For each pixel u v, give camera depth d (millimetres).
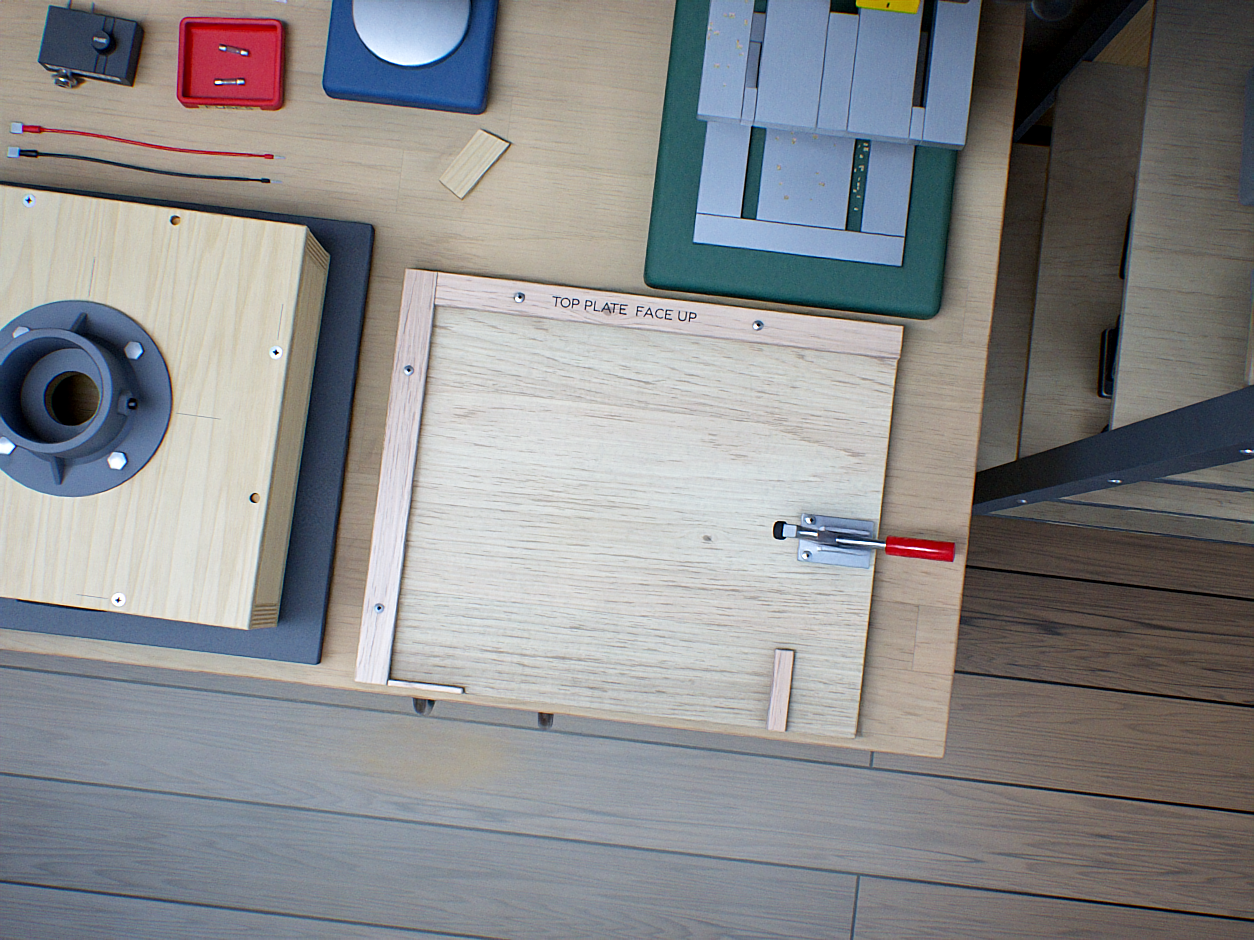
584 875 2368
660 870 2368
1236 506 1912
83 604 1328
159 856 2367
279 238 1341
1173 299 1569
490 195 1501
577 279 1498
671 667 1466
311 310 1409
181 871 2366
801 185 1464
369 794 2372
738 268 1467
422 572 1469
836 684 1465
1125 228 1925
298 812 2370
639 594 1468
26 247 1341
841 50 1305
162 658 1483
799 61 1305
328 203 1500
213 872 2366
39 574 1329
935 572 1488
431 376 1476
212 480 1333
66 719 2375
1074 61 1850
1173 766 2376
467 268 1498
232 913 2364
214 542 1331
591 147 1503
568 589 1468
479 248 1499
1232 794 2375
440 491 1472
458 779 2373
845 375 1477
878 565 1488
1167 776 2376
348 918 2364
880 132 1302
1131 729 2378
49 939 2362
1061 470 1703
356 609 1485
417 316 1466
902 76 1304
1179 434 1359
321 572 1466
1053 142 1929
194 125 1503
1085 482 1646
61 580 1329
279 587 1435
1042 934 2366
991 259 1500
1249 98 1567
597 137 1504
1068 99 1931
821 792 2373
